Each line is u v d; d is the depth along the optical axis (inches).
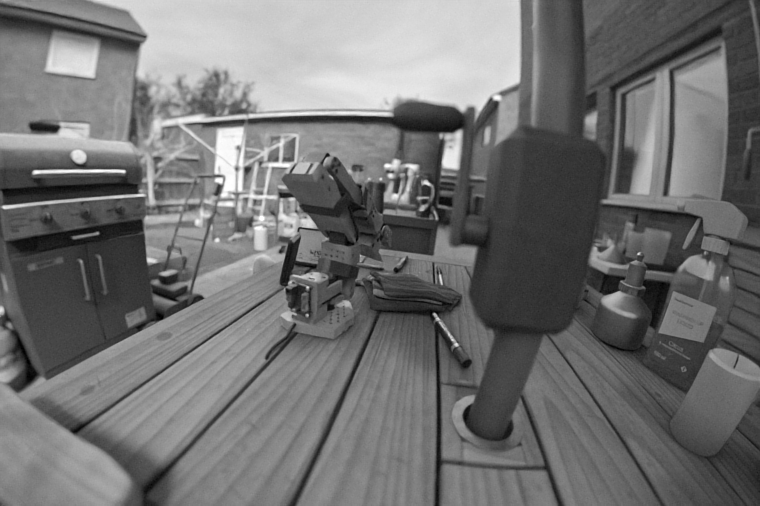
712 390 4.89
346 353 12.25
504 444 7.18
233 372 9.76
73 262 31.08
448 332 13.79
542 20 5.42
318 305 12.80
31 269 24.04
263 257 89.92
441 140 200.28
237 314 14.44
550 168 5.52
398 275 21.38
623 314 12.33
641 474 4.90
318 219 14.10
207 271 96.26
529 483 5.65
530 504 4.98
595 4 60.44
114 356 8.65
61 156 27.50
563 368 11.25
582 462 5.99
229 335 12.30
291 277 13.01
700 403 5.19
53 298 27.59
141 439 5.64
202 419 7.13
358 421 8.23
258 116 229.52
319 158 11.91
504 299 6.32
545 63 5.64
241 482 5.37
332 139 220.50
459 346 12.44
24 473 2.18
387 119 208.01
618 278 57.73
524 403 9.36
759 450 3.49
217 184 71.21
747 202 22.34
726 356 5.33
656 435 6.17
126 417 6.17
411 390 9.99
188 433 6.44
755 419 4.72
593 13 62.90
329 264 14.57
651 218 47.14
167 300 58.47
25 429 3.00
